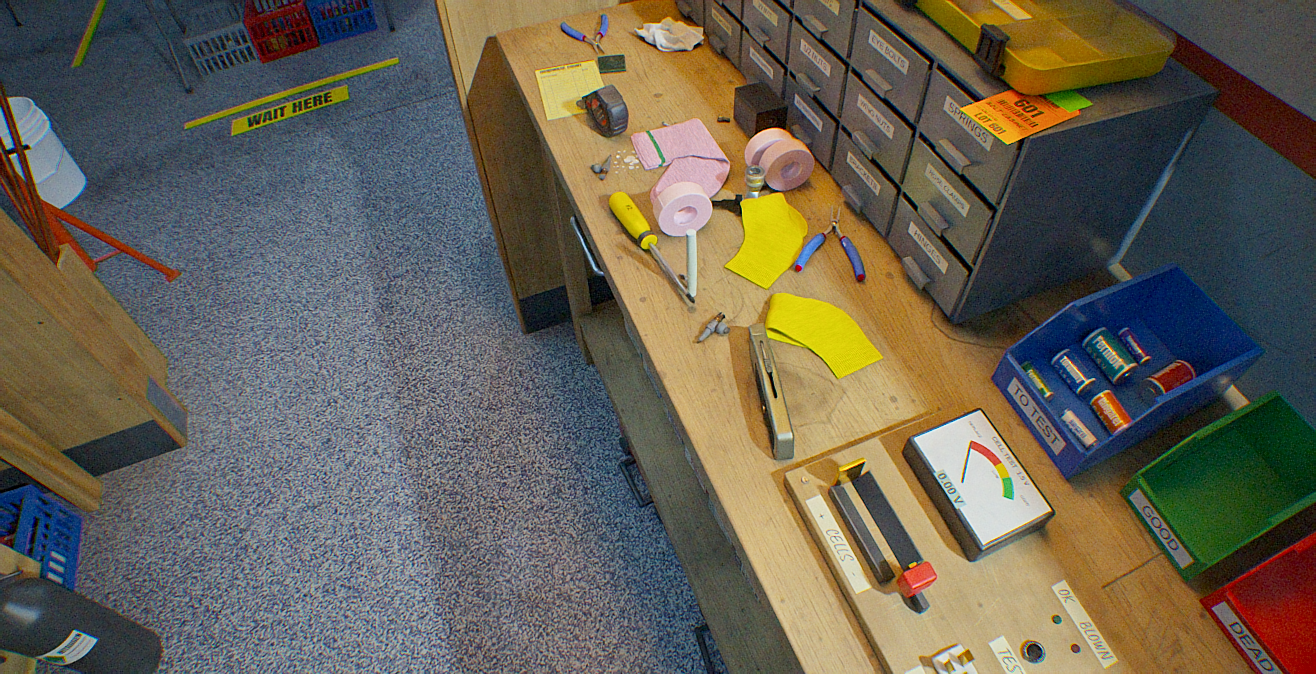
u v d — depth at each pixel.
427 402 1.862
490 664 1.457
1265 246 0.684
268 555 1.604
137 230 2.337
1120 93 0.665
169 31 3.298
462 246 2.206
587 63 1.184
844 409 0.765
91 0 3.638
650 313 0.852
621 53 1.205
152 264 2.090
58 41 3.336
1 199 2.504
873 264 0.891
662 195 0.887
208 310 2.085
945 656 0.583
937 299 0.839
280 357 1.965
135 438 1.692
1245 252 0.709
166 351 1.991
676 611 1.522
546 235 1.753
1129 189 0.754
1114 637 0.587
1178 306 0.763
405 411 1.846
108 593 1.537
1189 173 0.746
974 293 0.792
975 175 0.701
